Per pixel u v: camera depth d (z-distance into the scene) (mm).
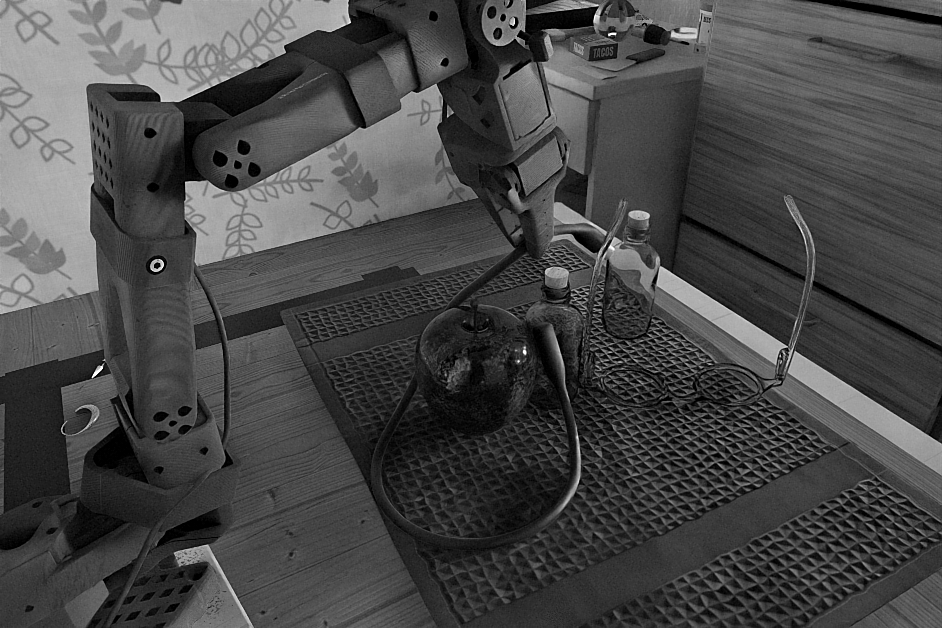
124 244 272
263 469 463
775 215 1194
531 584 385
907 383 1074
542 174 384
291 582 391
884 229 1035
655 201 1415
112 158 266
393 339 577
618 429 485
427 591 382
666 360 548
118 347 334
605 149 1283
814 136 1089
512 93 341
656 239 1470
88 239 629
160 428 306
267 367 553
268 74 314
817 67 1053
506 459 463
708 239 1342
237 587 389
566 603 375
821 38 1032
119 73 580
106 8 554
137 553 349
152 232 277
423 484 446
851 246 1089
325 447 479
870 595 376
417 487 444
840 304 1137
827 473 448
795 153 1127
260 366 555
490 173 381
